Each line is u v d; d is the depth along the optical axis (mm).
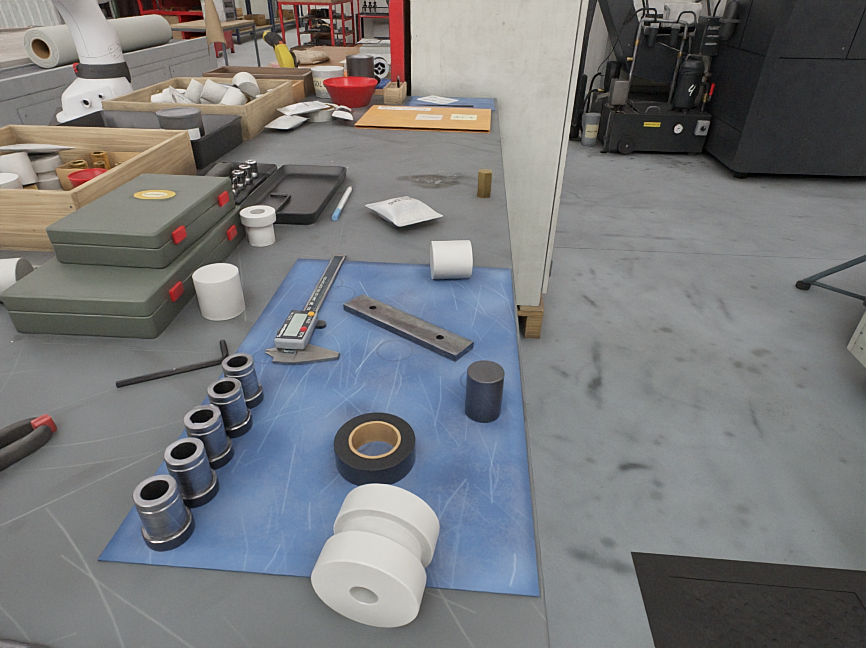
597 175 3855
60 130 942
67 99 1520
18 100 2258
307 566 337
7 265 582
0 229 696
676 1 4620
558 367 1952
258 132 1242
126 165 771
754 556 1323
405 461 389
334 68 1645
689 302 2356
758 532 1381
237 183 889
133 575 333
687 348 2063
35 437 413
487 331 562
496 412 444
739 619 1181
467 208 864
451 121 1343
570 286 2465
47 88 2405
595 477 1524
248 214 714
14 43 3156
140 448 421
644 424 1708
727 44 3969
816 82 3425
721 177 3847
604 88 4715
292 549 347
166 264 576
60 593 323
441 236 770
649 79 4477
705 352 2042
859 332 1807
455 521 366
